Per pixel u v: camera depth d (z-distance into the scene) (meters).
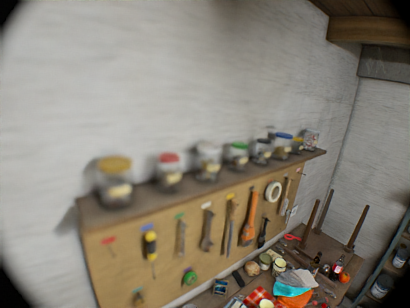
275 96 0.970
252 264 1.281
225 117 0.809
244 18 0.712
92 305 0.690
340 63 1.331
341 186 1.930
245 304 1.072
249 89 0.844
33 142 0.446
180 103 0.664
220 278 1.217
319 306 1.064
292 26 0.891
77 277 0.620
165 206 0.563
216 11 0.635
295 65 0.996
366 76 1.537
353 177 1.832
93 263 0.602
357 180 1.806
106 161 0.512
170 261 0.823
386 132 1.575
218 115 0.783
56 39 0.412
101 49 0.477
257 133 0.973
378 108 1.601
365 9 0.844
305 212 1.806
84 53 0.457
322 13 1.016
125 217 0.496
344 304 1.850
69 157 0.509
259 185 1.064
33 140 0.445
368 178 1.728
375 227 1.702
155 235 0.676
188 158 0.758
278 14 0.812
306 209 1.795
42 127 0.450
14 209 0.454
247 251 1.234
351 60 1.447
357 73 1.588
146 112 0.603
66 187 0.525
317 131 1.145
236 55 0.744
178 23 0.574
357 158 1.788
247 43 0.759
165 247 0.778
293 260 1.405
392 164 1.561
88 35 0.449
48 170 0.485
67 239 0.565
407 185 1.476
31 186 0.468
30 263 0.510
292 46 0.935
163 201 0.576
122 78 0.531
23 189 0.458
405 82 1.318
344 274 1.218
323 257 1.406
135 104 0.575
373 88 1.609
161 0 0.523
